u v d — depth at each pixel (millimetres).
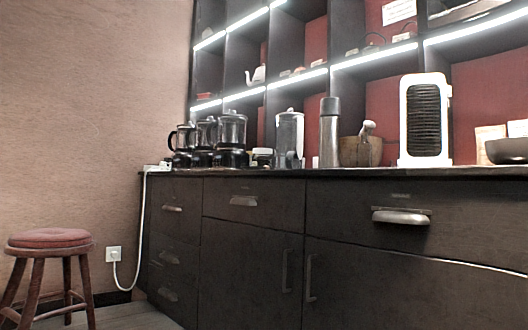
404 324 713
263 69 1712
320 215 918
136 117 1933
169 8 2092
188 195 1486
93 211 1754
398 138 1340
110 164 1824
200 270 1364
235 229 1206
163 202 1674
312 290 919
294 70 1708
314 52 1718
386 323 745
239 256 1176
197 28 2178
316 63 1393
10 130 1501
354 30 1425
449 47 1050
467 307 622
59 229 1438
